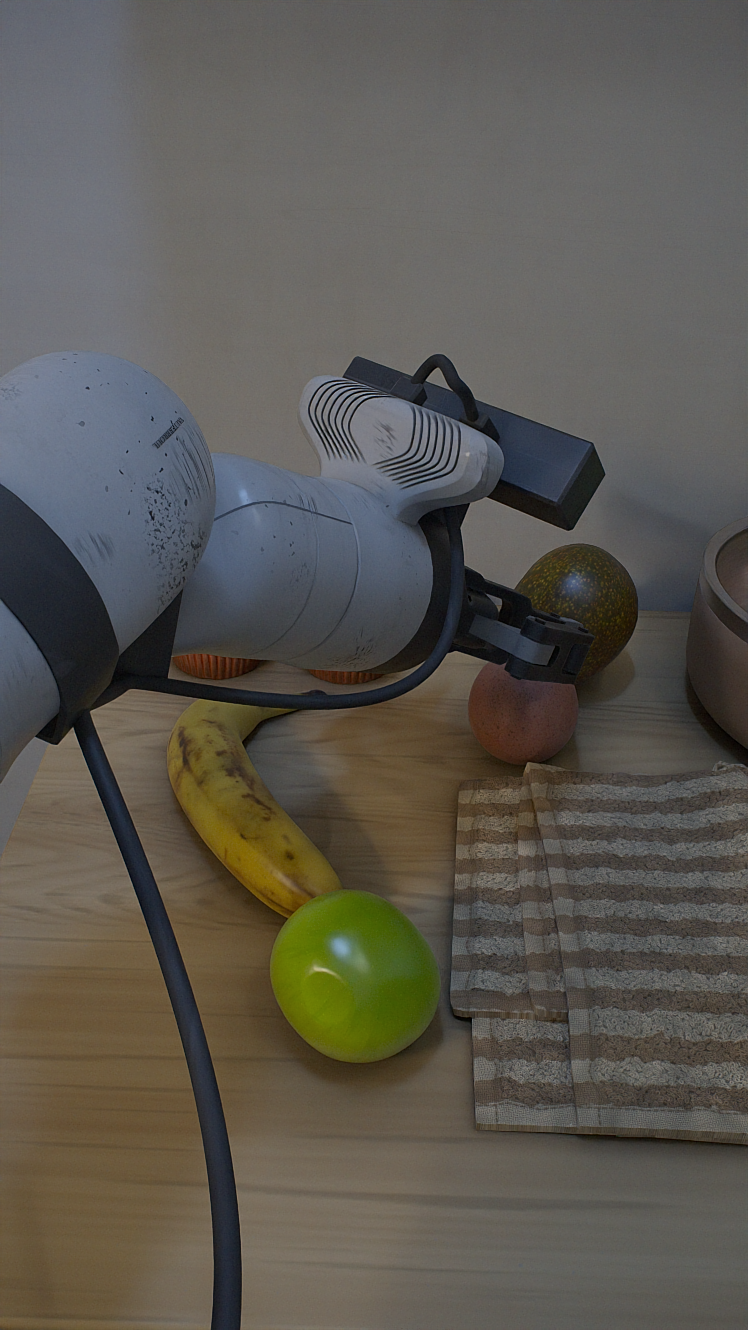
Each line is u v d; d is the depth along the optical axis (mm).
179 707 655
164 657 366
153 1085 442
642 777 579
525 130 623
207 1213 399
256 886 510
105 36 602
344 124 623
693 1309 376
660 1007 457
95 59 608
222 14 595
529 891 517
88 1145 419
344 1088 444
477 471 418
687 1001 460
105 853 551
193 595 364
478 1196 407
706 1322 373
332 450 449
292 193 643
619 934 489
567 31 597
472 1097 442
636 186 638
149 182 641
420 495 428
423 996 432
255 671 689
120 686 335
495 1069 448
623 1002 458
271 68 609
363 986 421
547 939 492
